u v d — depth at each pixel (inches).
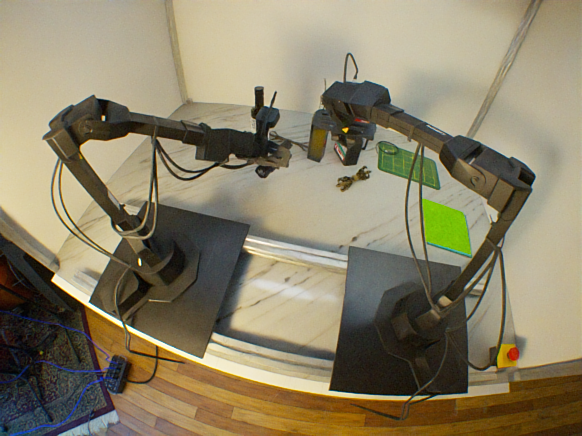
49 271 38.19
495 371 15.86
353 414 40.66
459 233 28.58
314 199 31.33
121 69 27.36
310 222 29.03
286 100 44.48
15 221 16.35
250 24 32.84
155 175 12.56
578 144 13.74
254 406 41.62
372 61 34.12
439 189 34.18
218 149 16.06
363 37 31.11
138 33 27.18
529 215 21.60
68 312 47.75
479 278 10.39
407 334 17.28
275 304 22.70
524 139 22.97
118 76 27.38
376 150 38.97
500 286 23.67
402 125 12.21
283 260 25.24
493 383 16.16
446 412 38.32
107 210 13.47
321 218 29.48
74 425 29.85
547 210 18.40
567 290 13.62
